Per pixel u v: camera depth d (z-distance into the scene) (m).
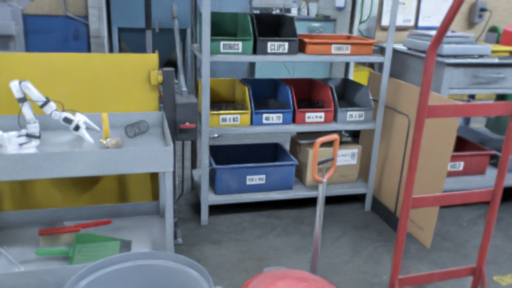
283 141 3.750
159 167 1.534
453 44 2.249
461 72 2.218
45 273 1.554
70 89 1.911
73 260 1.713
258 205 2.619
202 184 2.300
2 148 1.560
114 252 1.773
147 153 1.508
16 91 1.487
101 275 1.292
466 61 2.173
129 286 1.354
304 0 5.568
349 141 2.662
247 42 2.171
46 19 3.222
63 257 1.734
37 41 3.253
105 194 2.097
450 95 5.503
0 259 1.705
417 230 2.321
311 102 2.467
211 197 2.375
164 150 1.519
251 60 2.163
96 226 1.853
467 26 2.891
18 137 1.539
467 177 2.630
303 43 2.310
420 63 2.378
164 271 1.353
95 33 3.229
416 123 1.253
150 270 1.356
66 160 1.449
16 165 1.415
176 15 2.373
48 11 3.196
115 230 1.940
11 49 2.495
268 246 2.205
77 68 1.892
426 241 2.251
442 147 2.139
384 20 2.710
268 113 2.315
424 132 2.271
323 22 5.176
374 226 2.440
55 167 1.447
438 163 2.167
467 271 1.509
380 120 2.441
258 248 2.184
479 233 2.415
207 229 2.335
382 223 2.476
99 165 1.480
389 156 2.575
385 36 2.772
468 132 3.660
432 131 2.211
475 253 2.224
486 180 2.599
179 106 1.986
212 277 1.951
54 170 1.449
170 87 1.970
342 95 2.765
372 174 2.540
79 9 3.241
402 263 2.114
